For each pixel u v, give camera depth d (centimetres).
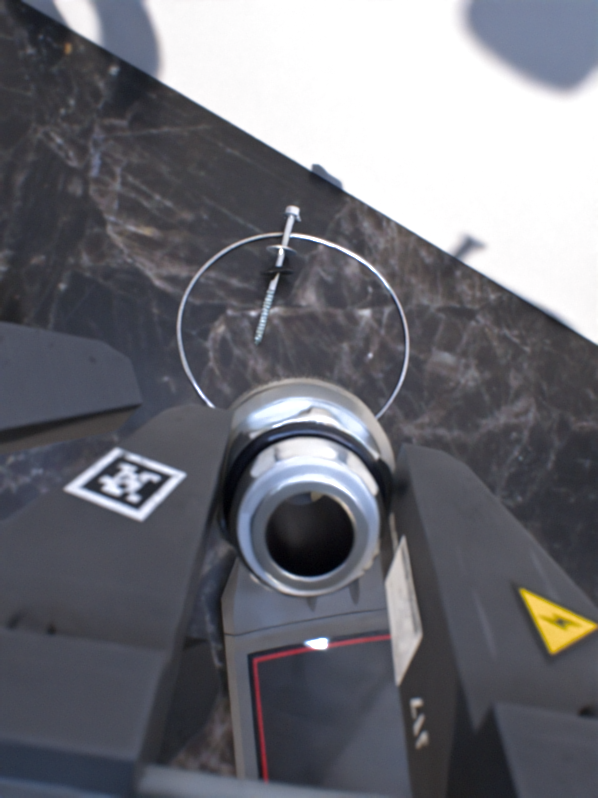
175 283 36.2
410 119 30.5
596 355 40.5
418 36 25.8
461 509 11.7
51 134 36.4
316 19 27.7
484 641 8.7
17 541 8.7
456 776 7.6
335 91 31.4
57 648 6.5
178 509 10.0
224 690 32.7
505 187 31.5
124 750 5.7
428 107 29.2
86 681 6.2
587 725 7.0
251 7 28.9
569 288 36.6
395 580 12.0
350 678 30.5
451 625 8.9
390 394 37.4
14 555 8.4
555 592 10.1
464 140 30.0
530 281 38.0
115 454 11.0
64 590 8.0
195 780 6.6
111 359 12.3
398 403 37.4
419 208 36.9
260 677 29.8
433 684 9.0
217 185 37.7
